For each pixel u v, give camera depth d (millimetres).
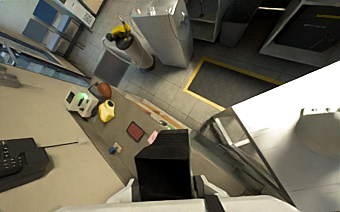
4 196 278
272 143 352
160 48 1244
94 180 434
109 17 2526
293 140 335
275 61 1131
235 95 1211
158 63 1717
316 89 336
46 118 598
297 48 992
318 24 772
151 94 1656
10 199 279
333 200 285
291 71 1066
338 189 285
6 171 277
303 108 336
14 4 1970
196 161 449
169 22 820
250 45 1253
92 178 437
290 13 738
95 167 488
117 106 682
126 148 596
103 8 2712
